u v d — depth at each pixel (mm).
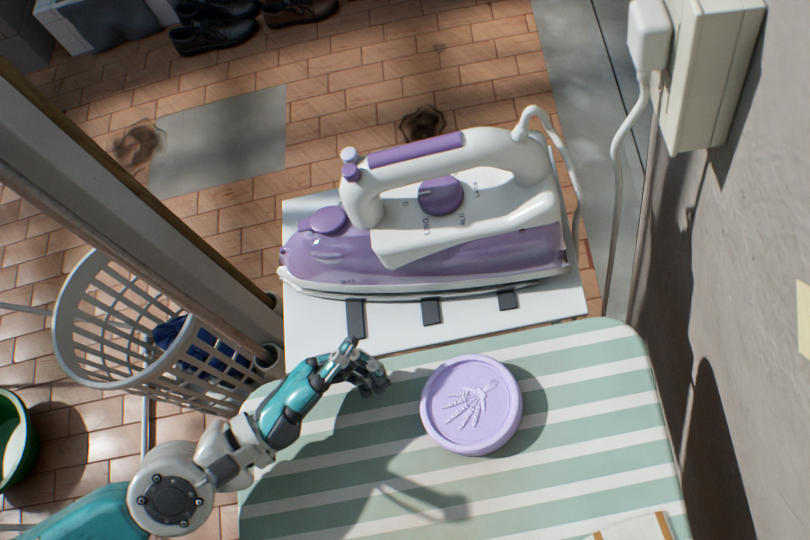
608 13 1750
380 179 430
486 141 425
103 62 1799
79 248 1564
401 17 1777
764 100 327
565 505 461
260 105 1691
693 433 702
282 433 424
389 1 1804
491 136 427
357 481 472
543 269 520
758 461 470
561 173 1568
